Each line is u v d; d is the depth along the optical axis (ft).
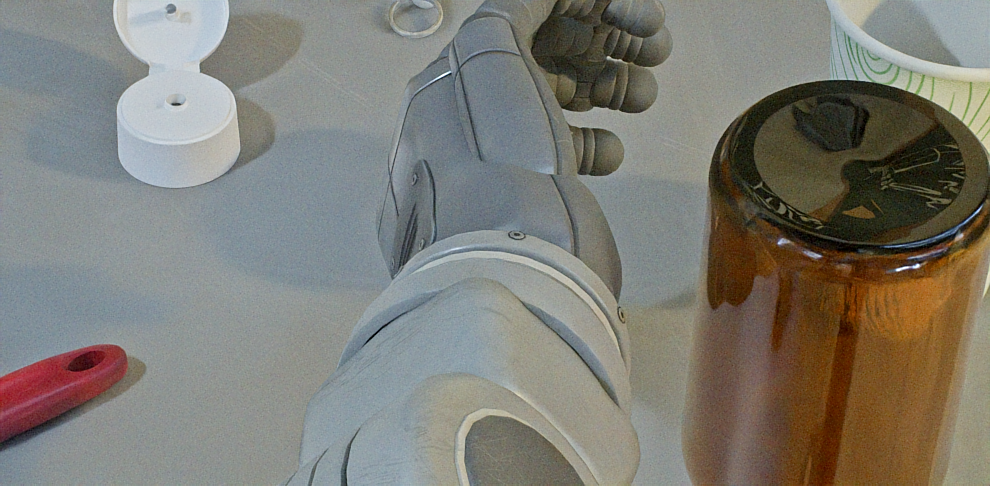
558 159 1.909
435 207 1.929
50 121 2.807
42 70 2.878
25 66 2.883
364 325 1.760
